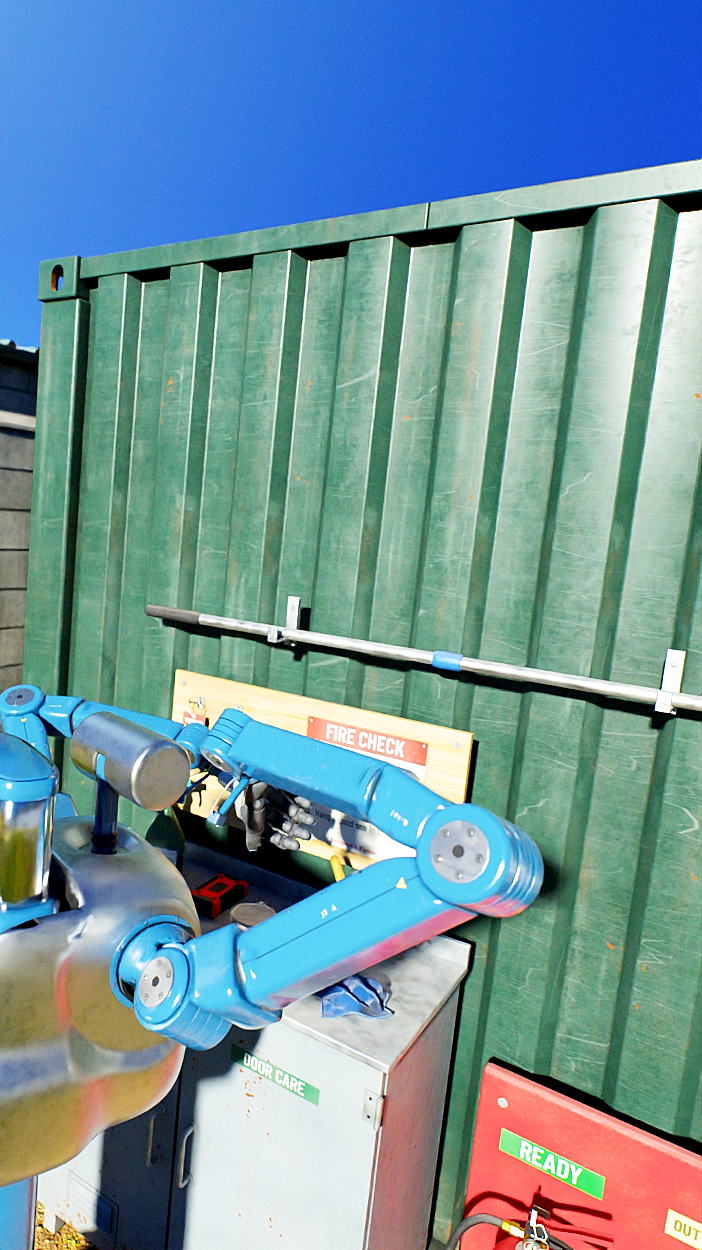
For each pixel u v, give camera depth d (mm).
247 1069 1665
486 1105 1766
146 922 1217
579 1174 1661
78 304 2446
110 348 2389
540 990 1779
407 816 991
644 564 1653
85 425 2524
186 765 1299
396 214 1858
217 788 2180
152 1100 1271
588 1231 1549
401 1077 1572
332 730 1967
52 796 1155
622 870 1709
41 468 2574
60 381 2503
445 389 1823
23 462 4649
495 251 1743
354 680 2016
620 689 1560
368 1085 1506
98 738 1336
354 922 979
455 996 1817
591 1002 1759
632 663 1677
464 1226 1655
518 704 1813
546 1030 1794
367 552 1975
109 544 2439
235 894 2017
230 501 2226
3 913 1139
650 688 1540
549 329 1730
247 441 2133
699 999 1610
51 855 1190
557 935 1762
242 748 1211
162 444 2296
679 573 1618
